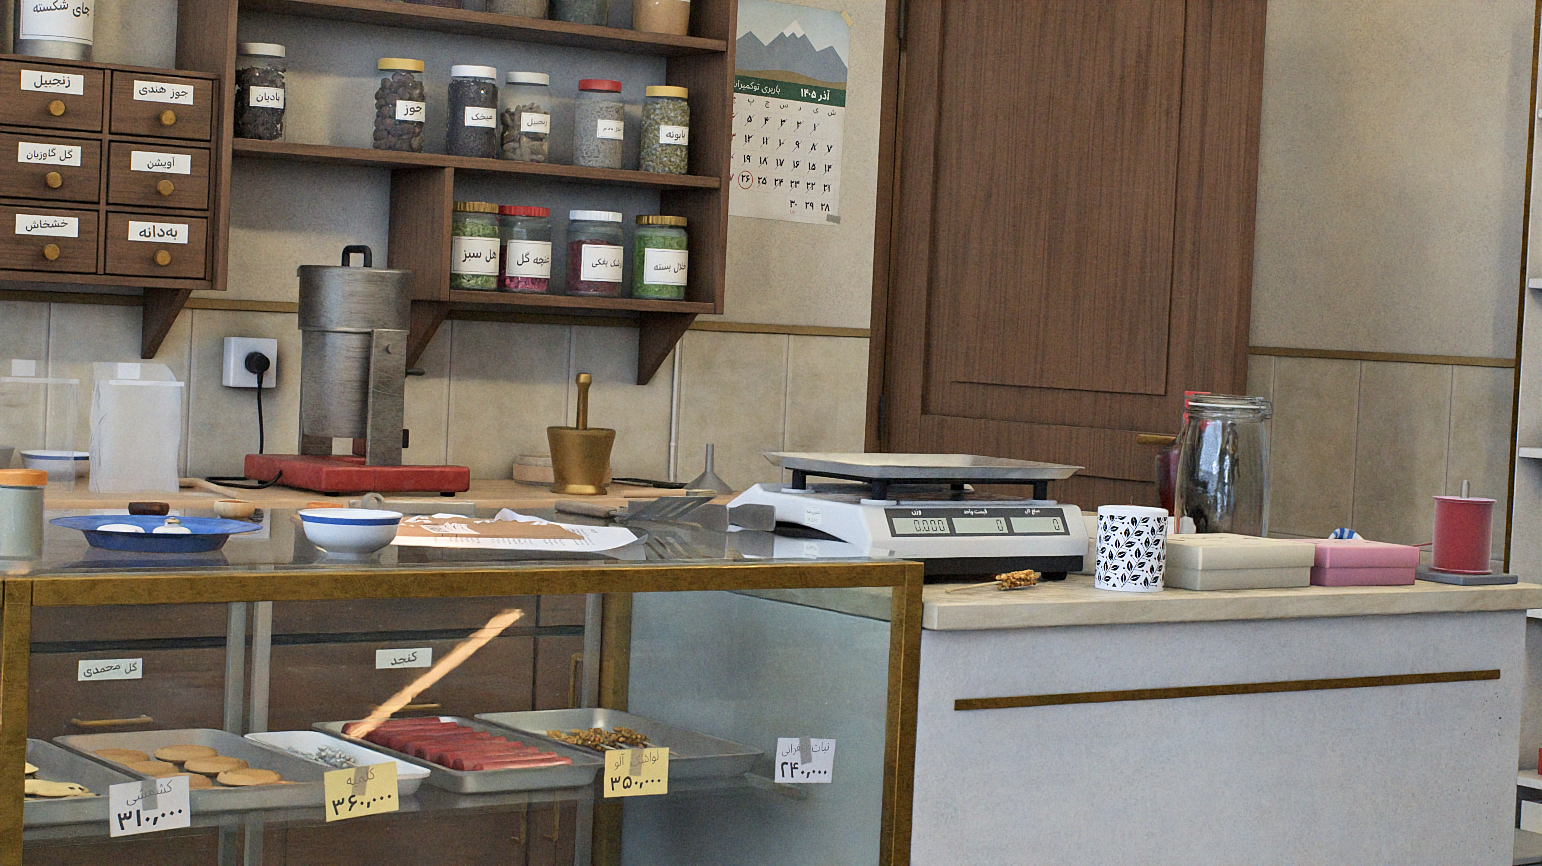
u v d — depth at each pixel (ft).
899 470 10.196
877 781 9.838
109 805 7.949
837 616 10.048
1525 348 16.977
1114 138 16.695
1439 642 11.242
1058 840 10.080
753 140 17.349
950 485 11.160
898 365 18.009
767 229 17.460
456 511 10.429
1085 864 10.165
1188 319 16.285
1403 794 11.168
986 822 9.871
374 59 15.778
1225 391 16.020
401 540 9.221
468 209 15.619
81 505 13.349
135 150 14.302
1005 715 9.894
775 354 17.554
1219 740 10.535
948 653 9.721
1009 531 10.484
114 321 14.956
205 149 14.537
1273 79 19.787
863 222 17.904
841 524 10.214
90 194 14.173
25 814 8.486
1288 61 19.670
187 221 14.493
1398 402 18.780
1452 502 11.460
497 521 10.028
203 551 8.476
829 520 10.276
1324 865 10.919
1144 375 16.505
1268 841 10.725
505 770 9.441
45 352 14.739
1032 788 9.990
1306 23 19.533
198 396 15.267
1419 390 18.630
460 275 15.628
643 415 16.994
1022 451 17.193
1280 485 19.667
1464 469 18.303
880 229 17.989
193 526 8.801
